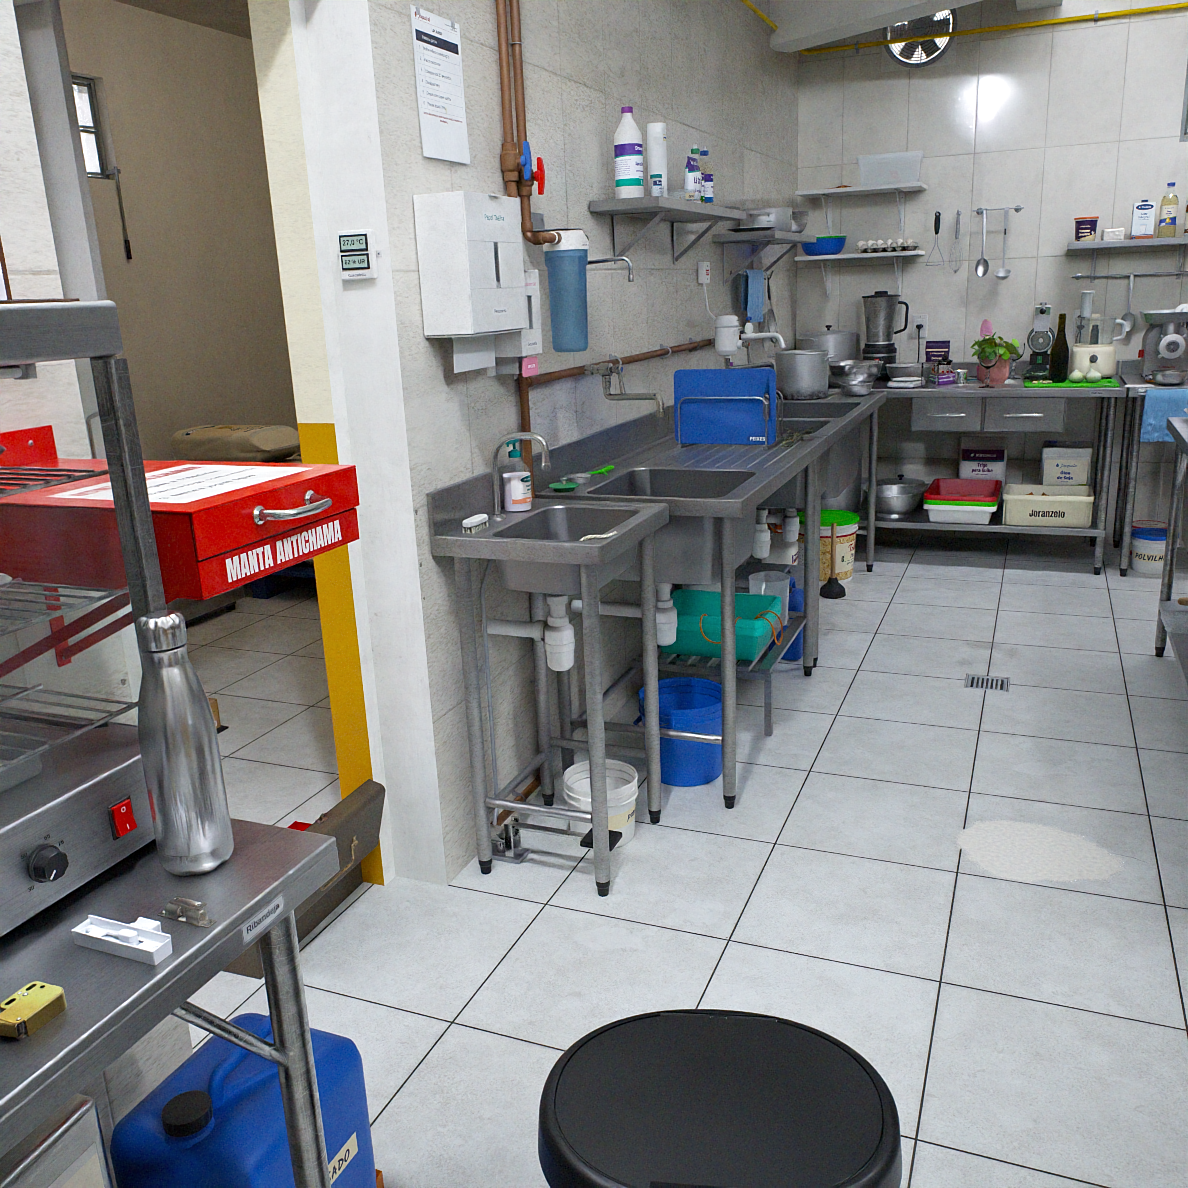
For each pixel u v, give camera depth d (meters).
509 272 2.459
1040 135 5.215
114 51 5.004
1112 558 5.314
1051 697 3.632
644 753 2.853
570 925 2.454
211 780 1.014
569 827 2.901
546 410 2.989
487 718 2.781
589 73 3.108
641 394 3.033
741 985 2.219
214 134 5.631
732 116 4.488
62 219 2.684
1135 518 5.511
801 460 3.325
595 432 3.299
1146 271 5.197
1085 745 3.257
